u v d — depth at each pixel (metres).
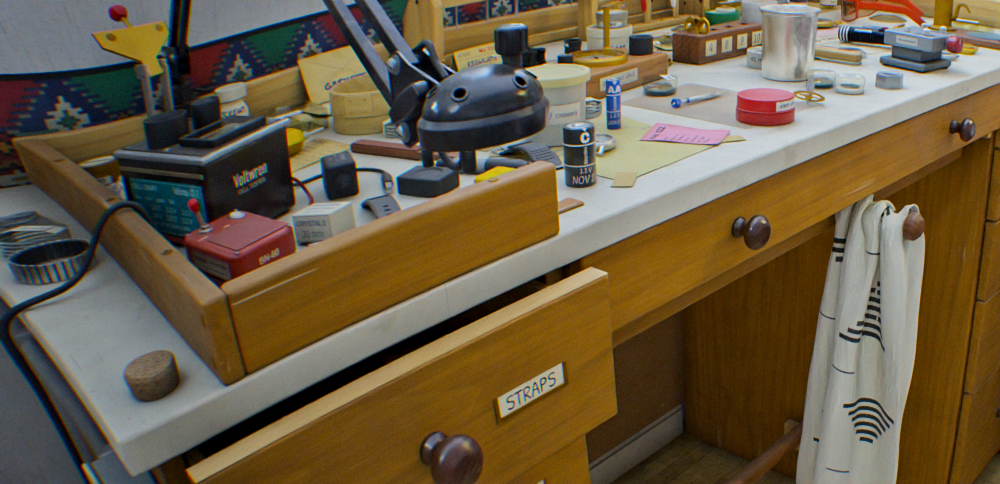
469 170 0.434
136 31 0.557
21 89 0.682
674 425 1.936
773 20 1.038
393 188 0.688
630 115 0.905
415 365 0.484
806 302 1.655
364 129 0.837
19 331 0.627
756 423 1.837
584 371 0.615
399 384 0.474
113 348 0.418
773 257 0.991
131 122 0.756
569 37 1.334
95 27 0.718
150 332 0.440
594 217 0.639
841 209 0.963
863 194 0.997
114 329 0.439
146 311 0.464
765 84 1.053
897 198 1.475
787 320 1.694
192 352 0.425
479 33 1.198
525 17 1.264
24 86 0.683
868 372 1.134
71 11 0.698
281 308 0.423
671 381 1.866
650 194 0.688
